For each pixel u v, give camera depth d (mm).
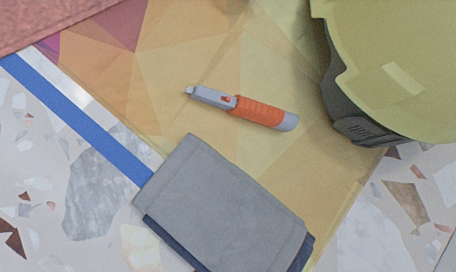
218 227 258
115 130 285
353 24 255
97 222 266
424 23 212
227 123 292
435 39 208
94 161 278
